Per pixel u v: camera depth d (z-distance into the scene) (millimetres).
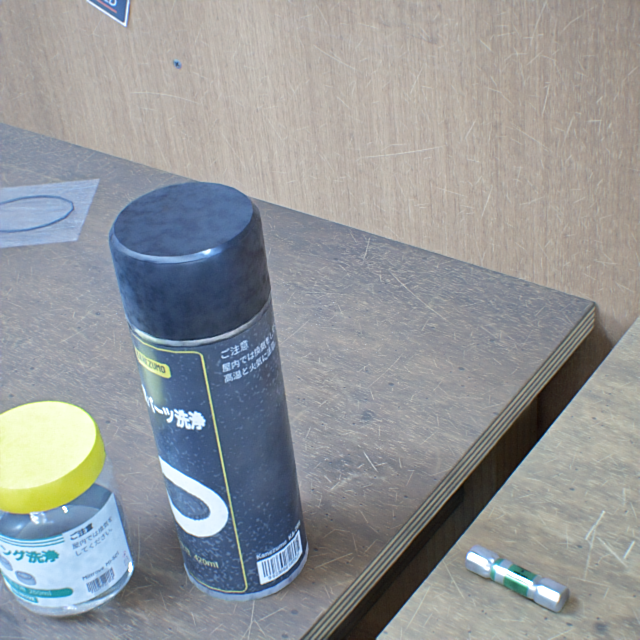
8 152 1046
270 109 877
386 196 853
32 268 889
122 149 1009
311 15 806
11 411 609
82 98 1006
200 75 903
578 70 703
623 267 759
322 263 855
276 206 924
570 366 831
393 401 727
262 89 871
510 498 652
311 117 856
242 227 509
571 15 686
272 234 892
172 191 540
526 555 618
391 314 798
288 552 610
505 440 809
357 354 768
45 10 974
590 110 712
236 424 548
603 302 783
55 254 902
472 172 794
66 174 1001
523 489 657
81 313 836
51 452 581
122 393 760
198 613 610
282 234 891
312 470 687
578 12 682
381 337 779
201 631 600
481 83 751
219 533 587
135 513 673
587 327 787
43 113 1051
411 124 804
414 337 776
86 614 616
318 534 646
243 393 541
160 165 989
